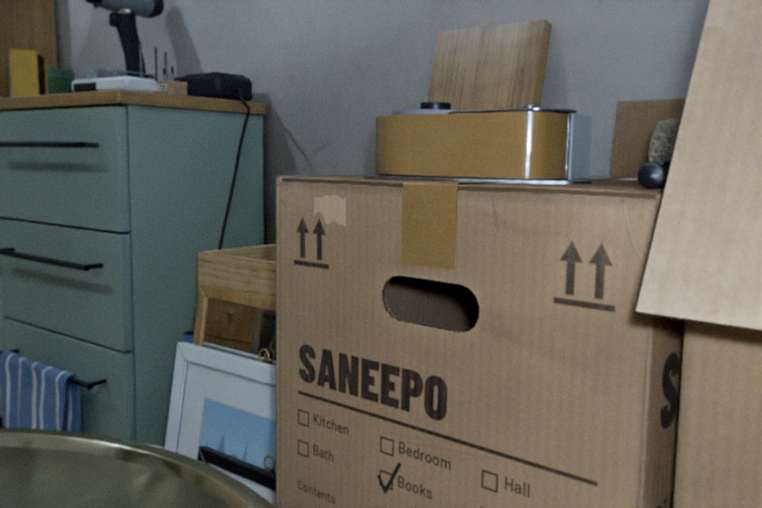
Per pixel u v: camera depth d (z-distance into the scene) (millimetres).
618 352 453
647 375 443
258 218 1448
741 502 418
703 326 422
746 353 409
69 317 1349
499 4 1109
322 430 626
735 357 413
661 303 351
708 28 391
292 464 654
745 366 410
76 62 1851
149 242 1264
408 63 1222
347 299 596
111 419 1290
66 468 702
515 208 490
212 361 999
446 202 523
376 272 574
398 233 555
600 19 1016
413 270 550
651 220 433
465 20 1148
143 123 1235
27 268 1431
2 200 1469
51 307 1387
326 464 626
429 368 548
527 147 540
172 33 1604
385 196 560
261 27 1431
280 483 667
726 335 415
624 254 445
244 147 1405
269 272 992
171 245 1298
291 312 638
